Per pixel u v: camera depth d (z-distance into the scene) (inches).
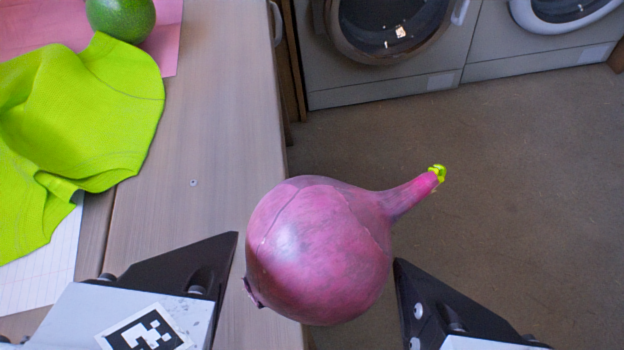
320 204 6.81
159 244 12.60
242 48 17.73
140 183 14.00
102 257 12.59
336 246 6.49
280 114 16.24
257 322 11.01
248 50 17.62
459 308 6.12
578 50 61.33
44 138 15.24
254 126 15.07
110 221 13.39
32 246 12.78
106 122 15.60
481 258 48.17
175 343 4.29
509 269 47.15
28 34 19.54
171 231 12.82
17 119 16.10
